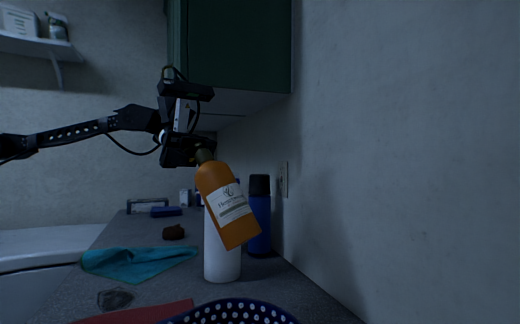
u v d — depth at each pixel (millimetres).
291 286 698
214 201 539
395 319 480
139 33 1819
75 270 797
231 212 529
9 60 1607
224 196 538
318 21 712
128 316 561
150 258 860
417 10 439
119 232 1216
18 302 1118
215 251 714
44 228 1531
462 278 375
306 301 625
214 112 1169
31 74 1635
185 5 728
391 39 488
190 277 751
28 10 1561
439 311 406
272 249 979
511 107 327
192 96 621
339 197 627
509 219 328
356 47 575
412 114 448
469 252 366
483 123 350
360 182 562
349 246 595
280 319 396
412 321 448
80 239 1321
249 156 1256
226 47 762
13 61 1612
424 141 428
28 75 1630
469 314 371
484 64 351
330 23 662
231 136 1576
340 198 623
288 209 873
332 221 652
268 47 802
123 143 1792
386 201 499
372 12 532
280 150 930
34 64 1639
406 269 459
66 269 1163
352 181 585
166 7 1749
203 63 742
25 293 1123
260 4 793
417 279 439
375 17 524
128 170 1802
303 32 785
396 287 478
